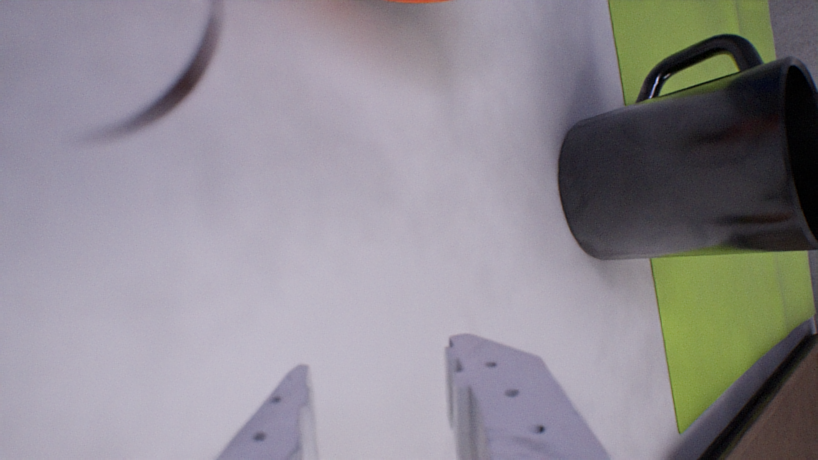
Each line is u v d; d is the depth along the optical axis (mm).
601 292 292
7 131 124
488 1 251
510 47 258
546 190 267
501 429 80
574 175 266
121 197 138
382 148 199
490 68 246
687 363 354
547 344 255
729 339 408
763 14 546
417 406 198
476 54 241
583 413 269
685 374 350
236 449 81
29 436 121
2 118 123
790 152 263
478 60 241
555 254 266
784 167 202
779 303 495
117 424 133
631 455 296
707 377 374
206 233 152
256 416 89
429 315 206
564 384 261
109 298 134
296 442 82
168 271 144
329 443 172
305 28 181
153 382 139
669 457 326
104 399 131
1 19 125
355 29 196
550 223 266
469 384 92
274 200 167
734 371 408
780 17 1012
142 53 145
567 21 297
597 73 313
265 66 170
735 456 342
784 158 201
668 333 340
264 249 163
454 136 226
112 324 134
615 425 288
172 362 143
